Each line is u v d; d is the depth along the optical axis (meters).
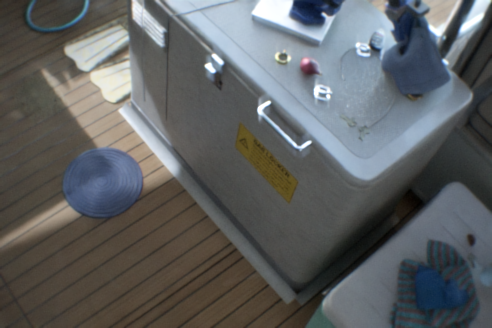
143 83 1.483
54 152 1.646
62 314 1.374
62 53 1.875
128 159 1.665
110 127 1.726
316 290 1.516
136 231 1.542
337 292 1.139
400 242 1.225
